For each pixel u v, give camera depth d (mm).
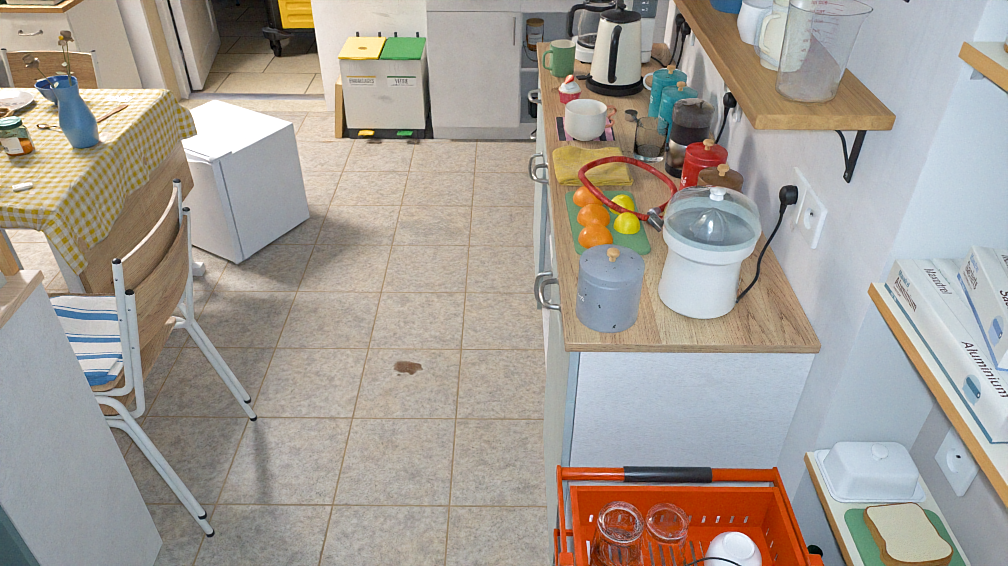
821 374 1311
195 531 2020
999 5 868
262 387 2468
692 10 1466
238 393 2275
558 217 1646
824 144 1306
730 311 1379
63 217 1974
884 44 1102
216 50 5002
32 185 2038
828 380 1283
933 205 1033
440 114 3870
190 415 2365
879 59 1116
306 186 3573
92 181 2116
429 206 3428
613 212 1647
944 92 950
